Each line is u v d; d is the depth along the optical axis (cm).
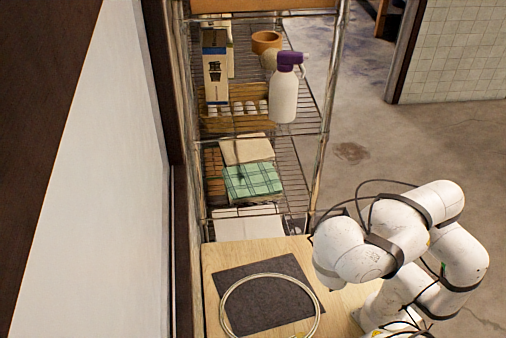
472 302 215.0
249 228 183.7
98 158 40.4
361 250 71.0
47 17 15.2
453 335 202.4
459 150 299.9
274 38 155.0
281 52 110.8
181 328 73.6
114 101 50.1
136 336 49.8
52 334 25.2
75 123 34.0
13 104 11.9
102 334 35.8
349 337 119.1
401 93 331.9
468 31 298.7
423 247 74.2
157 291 70.6
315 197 139.8
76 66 18.4
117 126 50.6
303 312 124.1
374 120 323.9
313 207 143.3
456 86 332.6
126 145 55.4
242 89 186.4
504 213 258.1
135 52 70.4
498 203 264.0
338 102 340.4
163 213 87.5
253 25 178.3
